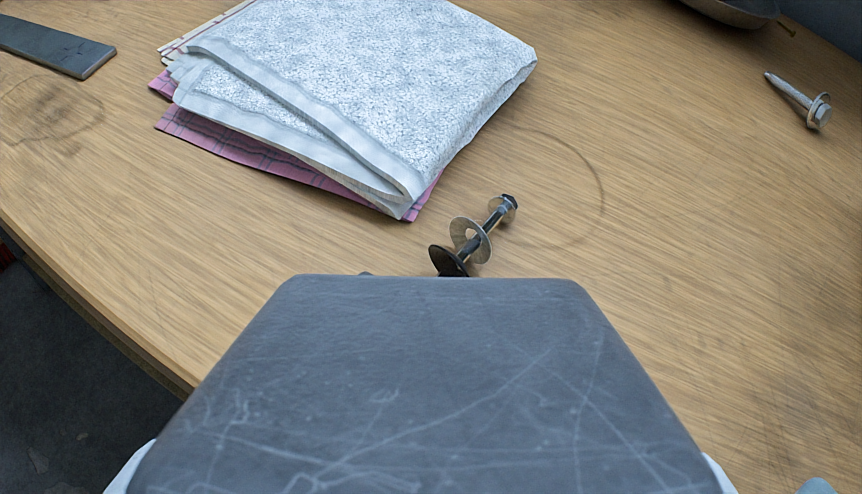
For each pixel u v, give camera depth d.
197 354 0.167
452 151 0.227
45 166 0.212
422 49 0.249
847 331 0.191
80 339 1.036
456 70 0.241
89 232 0.192
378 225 0.209
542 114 0.264
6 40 0.275
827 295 0.205
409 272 0.197
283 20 0.259
